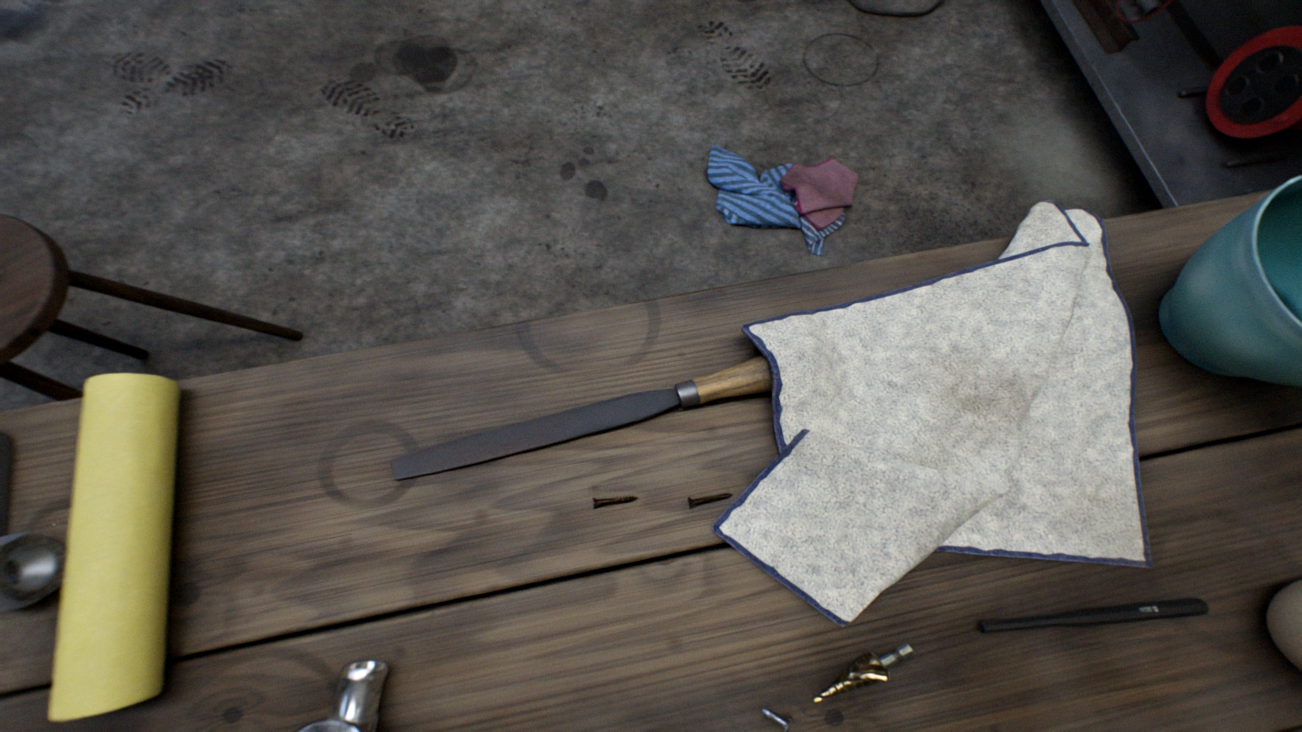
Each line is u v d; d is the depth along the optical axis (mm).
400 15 1677
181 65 1611
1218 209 475
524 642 370
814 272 452
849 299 445
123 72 1601
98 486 348
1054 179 1545
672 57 1647
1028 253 433
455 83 1608
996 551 388
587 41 1660
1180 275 411
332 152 1533
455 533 389
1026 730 360
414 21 1672
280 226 1465
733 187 1476
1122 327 424
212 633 368
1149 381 429
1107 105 1421
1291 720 364
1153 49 1453
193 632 368
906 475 368
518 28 1670
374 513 392
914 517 370
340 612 373
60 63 1606
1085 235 460
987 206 1516
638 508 396
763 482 395
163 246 1443
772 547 385
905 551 371
